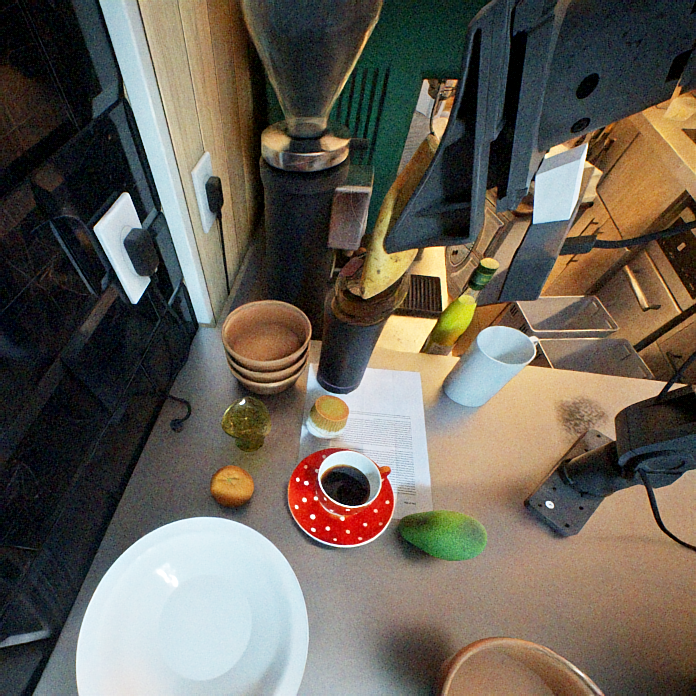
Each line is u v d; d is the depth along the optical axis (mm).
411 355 517
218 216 527
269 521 395
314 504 392
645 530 375
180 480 425
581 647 323
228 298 661
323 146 394
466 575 358
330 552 375
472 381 426
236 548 308
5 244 221
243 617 301
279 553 287
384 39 495
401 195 230
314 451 438
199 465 434
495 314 2014
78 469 334
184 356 539
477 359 403
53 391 285
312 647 330
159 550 302
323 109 382
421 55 502
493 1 136
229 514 400
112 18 266
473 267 1567
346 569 365
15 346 242
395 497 403
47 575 316
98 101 279
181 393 495
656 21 126
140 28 279
